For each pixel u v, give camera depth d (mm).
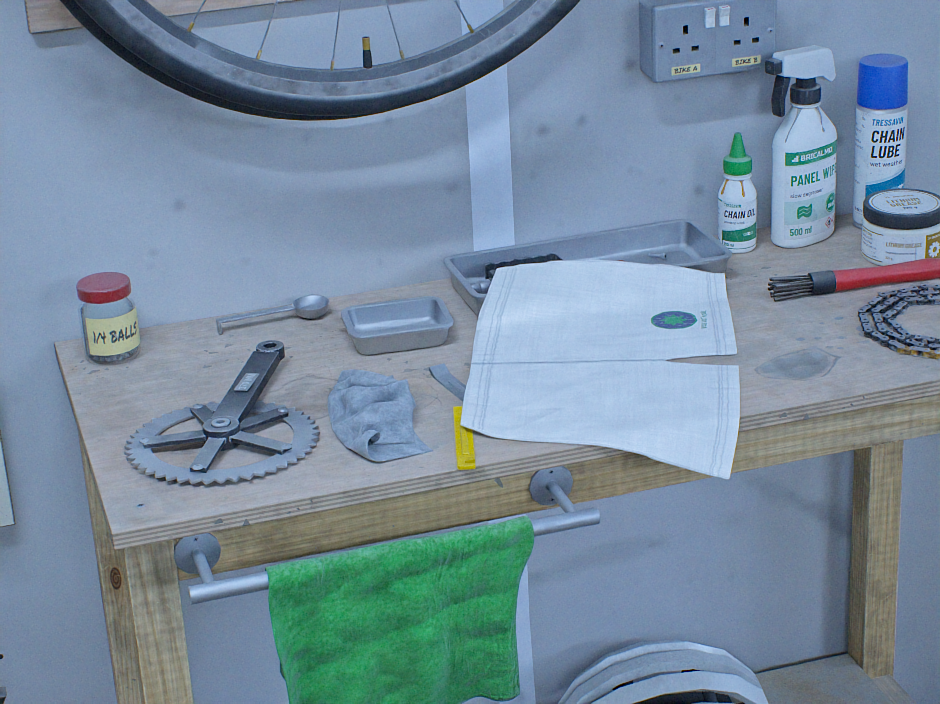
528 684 2530
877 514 2503
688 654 2400
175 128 2120
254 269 2207
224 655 2384
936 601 2677
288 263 2217
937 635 2700
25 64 2048
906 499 2597
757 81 2302
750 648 2614
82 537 2270
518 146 2244
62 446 2220
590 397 1972
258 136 2150
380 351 2092
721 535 2531
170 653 1863
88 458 1918
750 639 2609
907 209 2229
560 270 2146
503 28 2049
